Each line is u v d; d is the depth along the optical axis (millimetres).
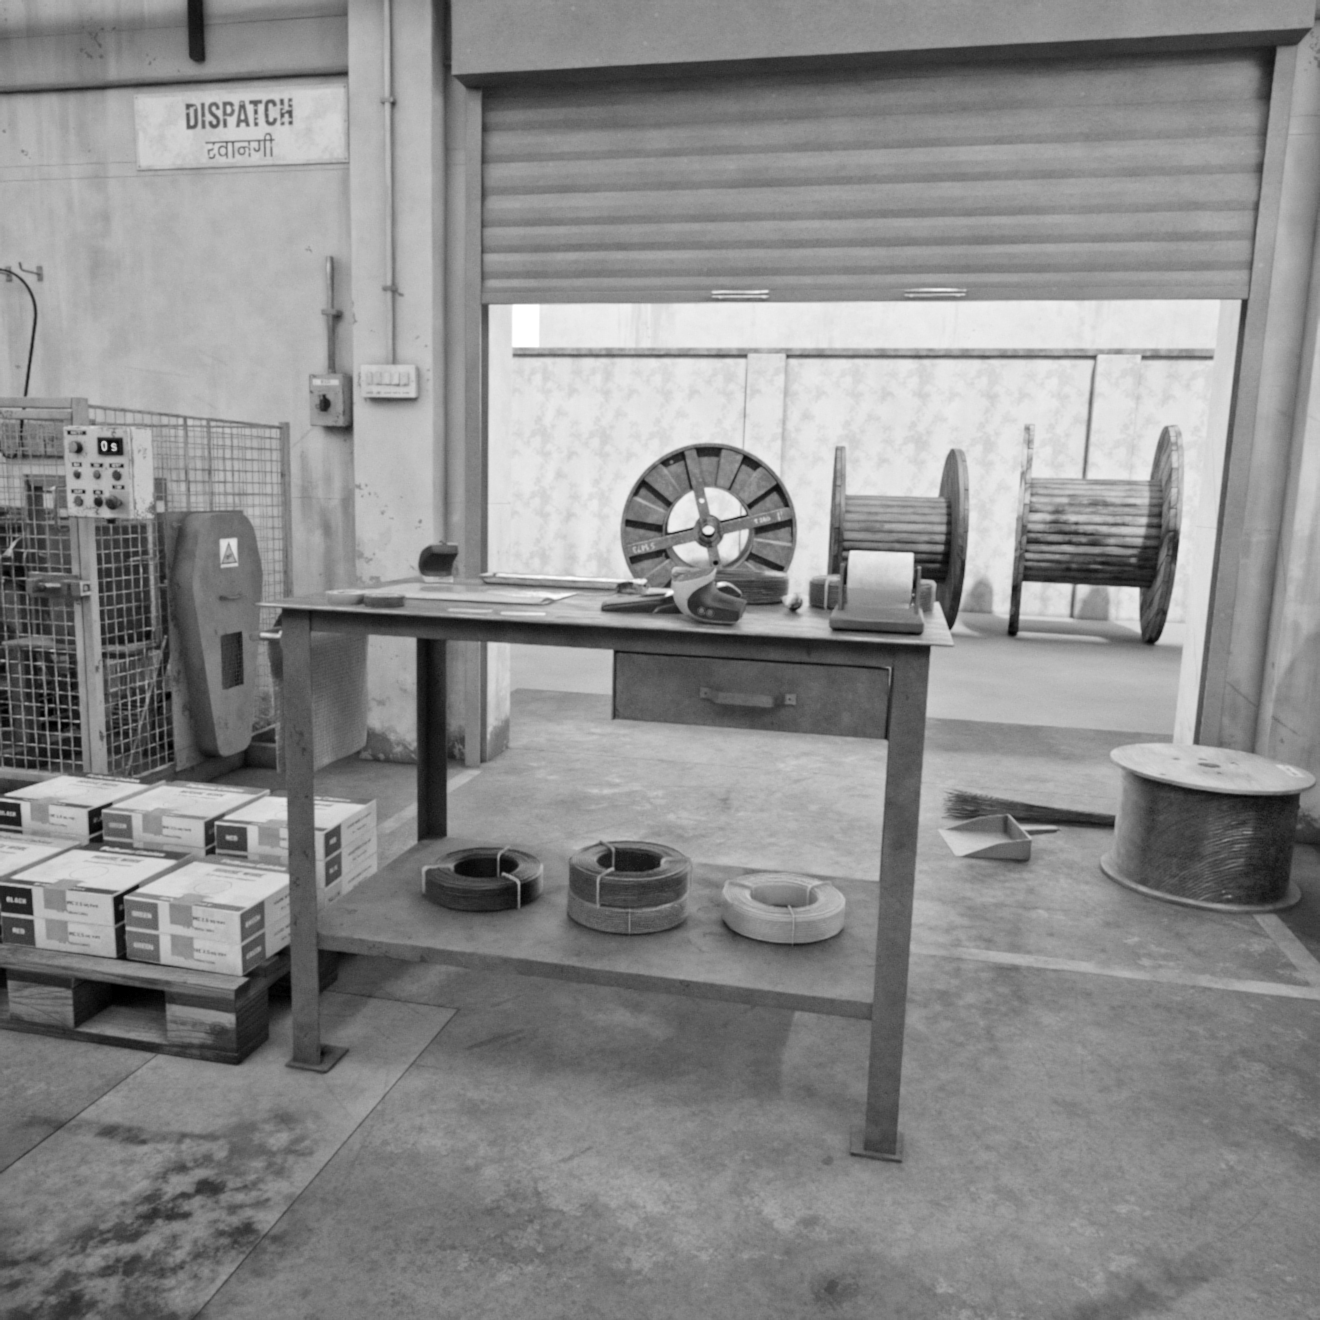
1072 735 4724
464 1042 1984
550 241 3577
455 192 3697
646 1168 1632
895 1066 1653
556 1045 1983
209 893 1969
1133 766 2873
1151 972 2364
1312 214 3157
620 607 1763
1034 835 3184
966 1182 1621
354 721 2142
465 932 1866
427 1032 2016
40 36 3944
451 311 3761
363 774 3764
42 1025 1961
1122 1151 1710
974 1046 2024
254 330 3932
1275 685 3255
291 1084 1830
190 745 3428
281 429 3858
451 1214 1517
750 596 1929
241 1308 1334
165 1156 1627
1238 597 3351
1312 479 3151
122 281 4018
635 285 3538
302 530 4008
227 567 3437
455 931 1869
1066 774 4050
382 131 3598
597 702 5138
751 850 3089
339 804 2330
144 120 3900
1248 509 3308
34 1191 1539
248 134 3822
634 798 3571
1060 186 3228
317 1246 1446
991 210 3276
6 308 4140
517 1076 1875
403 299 3668
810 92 3364
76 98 3949
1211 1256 1478
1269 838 2729
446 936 1847
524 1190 1573
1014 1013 2158
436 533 3796
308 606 1721
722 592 1767
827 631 1598
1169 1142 1738
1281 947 2519
